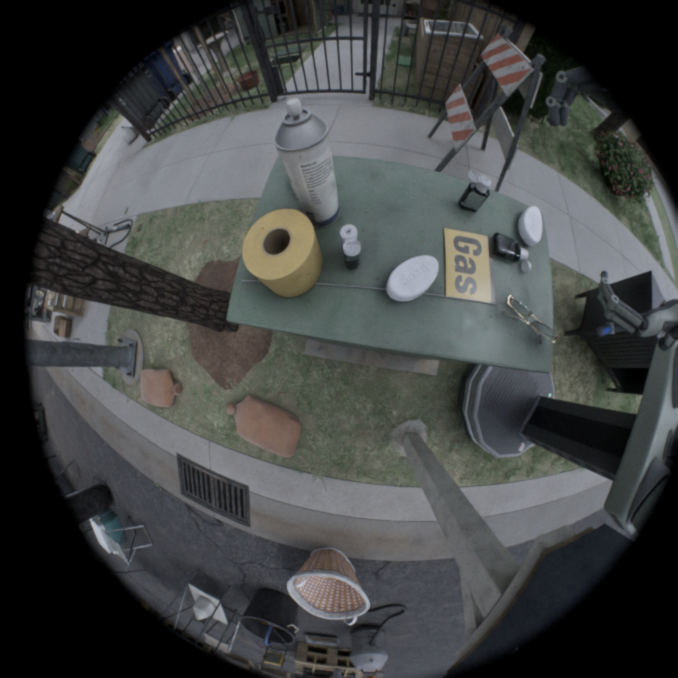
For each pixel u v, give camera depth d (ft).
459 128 3.057
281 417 3.644
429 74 3.812
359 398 3.971
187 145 4.614
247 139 4.534
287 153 0.607
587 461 1.520
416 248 1.129
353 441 3.895
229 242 4.177
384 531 3.702
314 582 3.169
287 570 3.532
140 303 1.820
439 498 1.835
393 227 1.140
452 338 1.085
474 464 3.797
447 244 1.120
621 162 2.977
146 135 4.437
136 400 3.764
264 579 3.466
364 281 1.110
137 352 3.911
